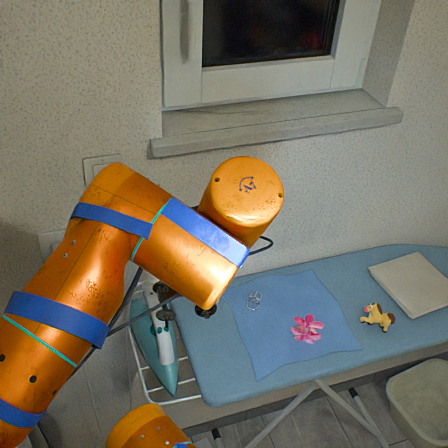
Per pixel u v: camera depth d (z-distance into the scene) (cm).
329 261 162.1
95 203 63.1
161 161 124.1
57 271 59.1
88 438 186.7
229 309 145.2
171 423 88.2
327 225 157.8
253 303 147.2
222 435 209.2
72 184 120.0
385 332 141.1
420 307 146.5
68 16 97.4
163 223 62.9
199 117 127.7
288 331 140.0
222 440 207.6
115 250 61.9
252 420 214.8
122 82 108.8
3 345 55.3
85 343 59.4
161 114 128.0
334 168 144.1
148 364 131.5
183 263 62.6
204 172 130.3
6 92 102.3
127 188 63.7
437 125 146.9
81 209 62.7
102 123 113.1
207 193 66.6
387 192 157.5
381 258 164.3
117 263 62.1
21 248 126.4
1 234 122.1
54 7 95.7
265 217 64.7
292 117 129.8
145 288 134.8
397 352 137.3
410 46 127.1
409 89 135.4
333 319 143.9
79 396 169.9
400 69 130.4
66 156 115.1
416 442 206.0
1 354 54.9
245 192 65.1
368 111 134.2
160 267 63.6
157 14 102.5
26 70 101.0
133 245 63.5
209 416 205.0
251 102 135.2
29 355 55.2
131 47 104.9
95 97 108.9
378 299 150.6
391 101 135.9
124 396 178.1
